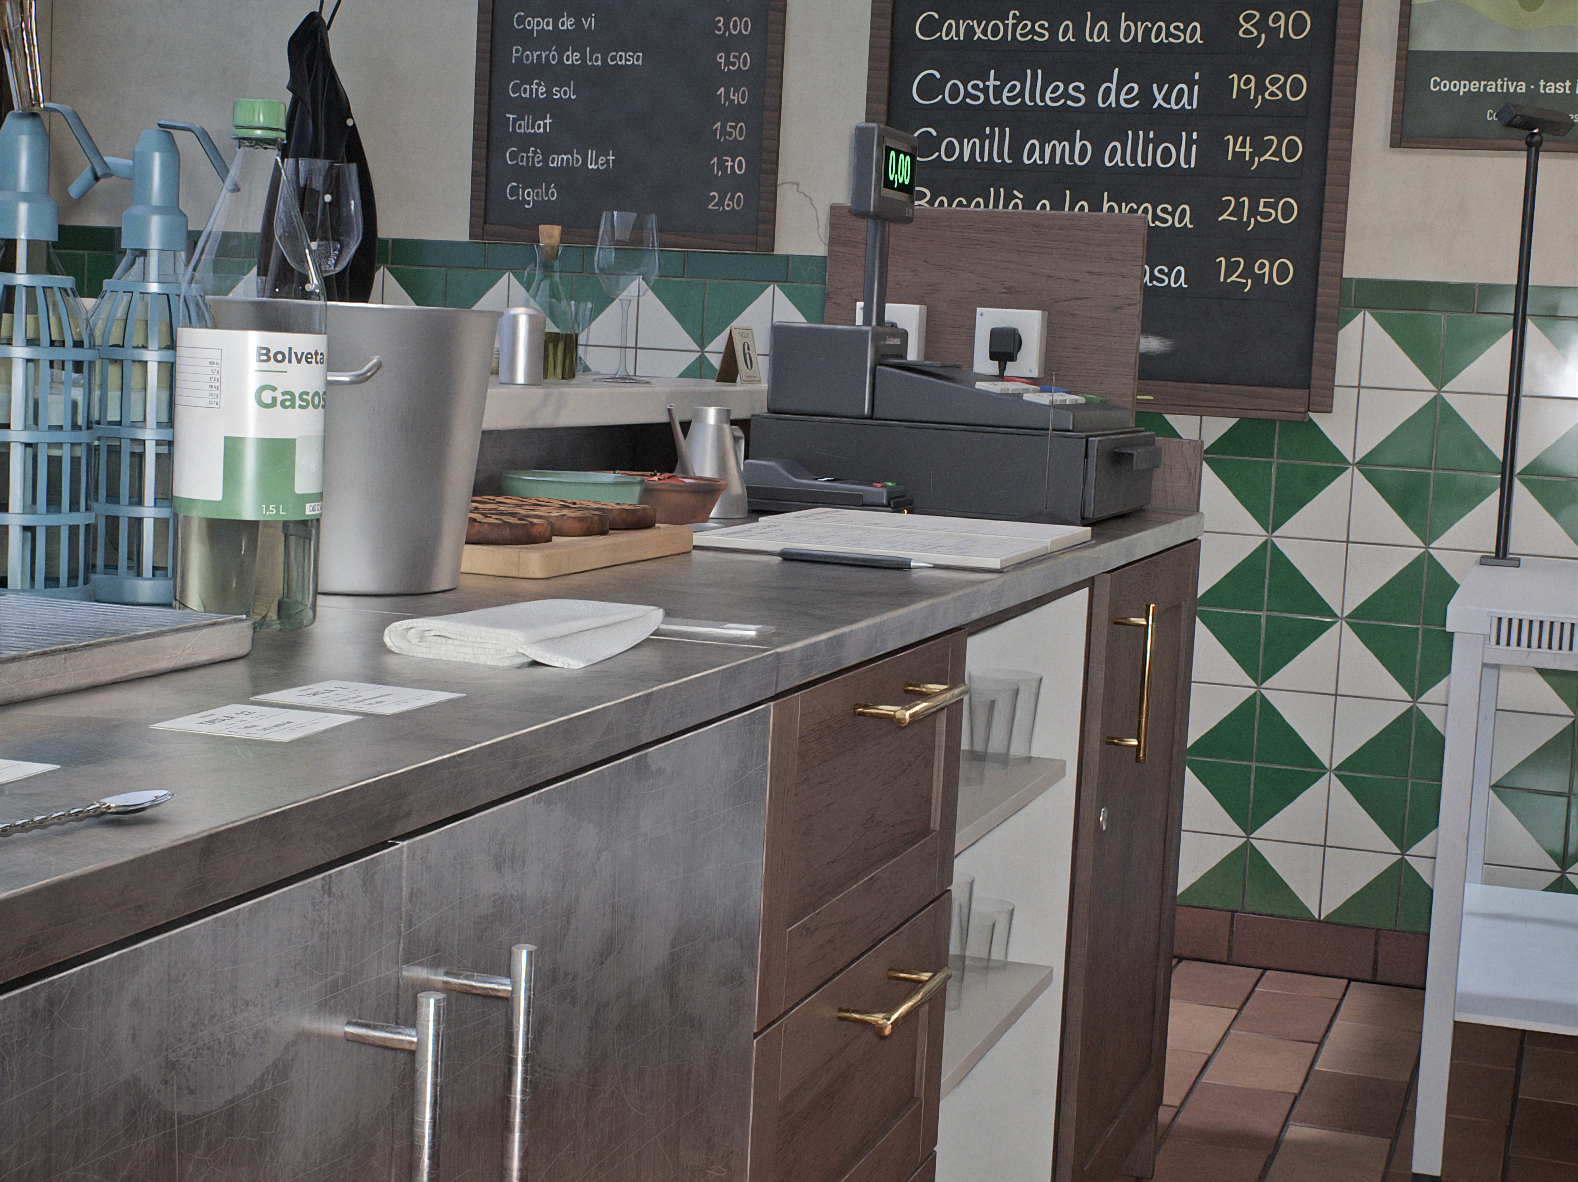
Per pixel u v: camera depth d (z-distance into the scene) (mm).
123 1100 895
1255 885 4421
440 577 1773
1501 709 4267
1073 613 2603
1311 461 4334
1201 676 4422
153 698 1236
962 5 4446
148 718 1175
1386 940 4357
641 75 4651
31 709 1184
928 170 4490
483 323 1759
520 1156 1135
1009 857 2646
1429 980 3255
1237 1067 3802
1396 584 4303
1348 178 4252
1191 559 3109
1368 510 4308
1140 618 2635
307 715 1204
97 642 1261
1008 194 4447
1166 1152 3378
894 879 1881
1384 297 4271
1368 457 4301
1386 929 4357
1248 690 4398
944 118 4473
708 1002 1496
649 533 2119
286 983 1002
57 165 5071
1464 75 4193
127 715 1181
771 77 4564
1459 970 3513
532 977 1128
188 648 1332
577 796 1276
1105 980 2816
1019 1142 2667
